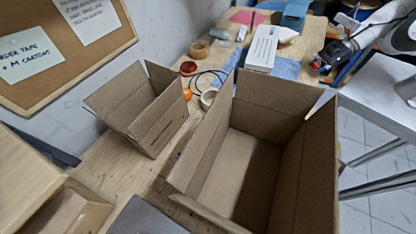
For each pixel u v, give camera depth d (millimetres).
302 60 786
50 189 228
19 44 333
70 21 395
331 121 273
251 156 499
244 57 826
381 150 927
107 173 495
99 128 584
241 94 417
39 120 416
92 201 357
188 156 263
